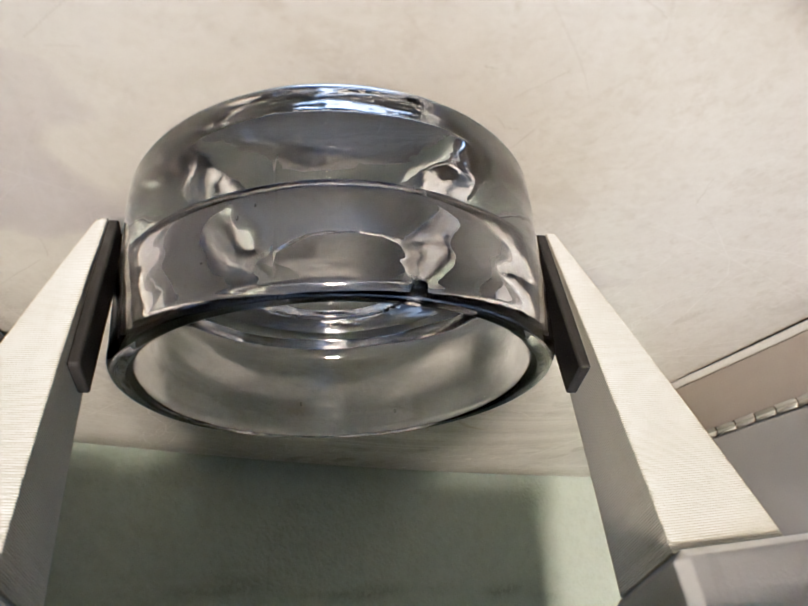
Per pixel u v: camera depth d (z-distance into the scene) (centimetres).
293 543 32.3
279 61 9.2
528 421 29.3
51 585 25.2
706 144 11.7
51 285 9.8
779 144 11.8
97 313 10.1
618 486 9.7
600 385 10.4
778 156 12.2
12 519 7.1
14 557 7.1
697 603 7.5
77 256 10.4
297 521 32.9
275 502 32.6
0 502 7.2
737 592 7.6
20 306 15.4
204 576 29.1
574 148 11.6
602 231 14.4
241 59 9.1
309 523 33.3
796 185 13.1
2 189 11.1
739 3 8.7
